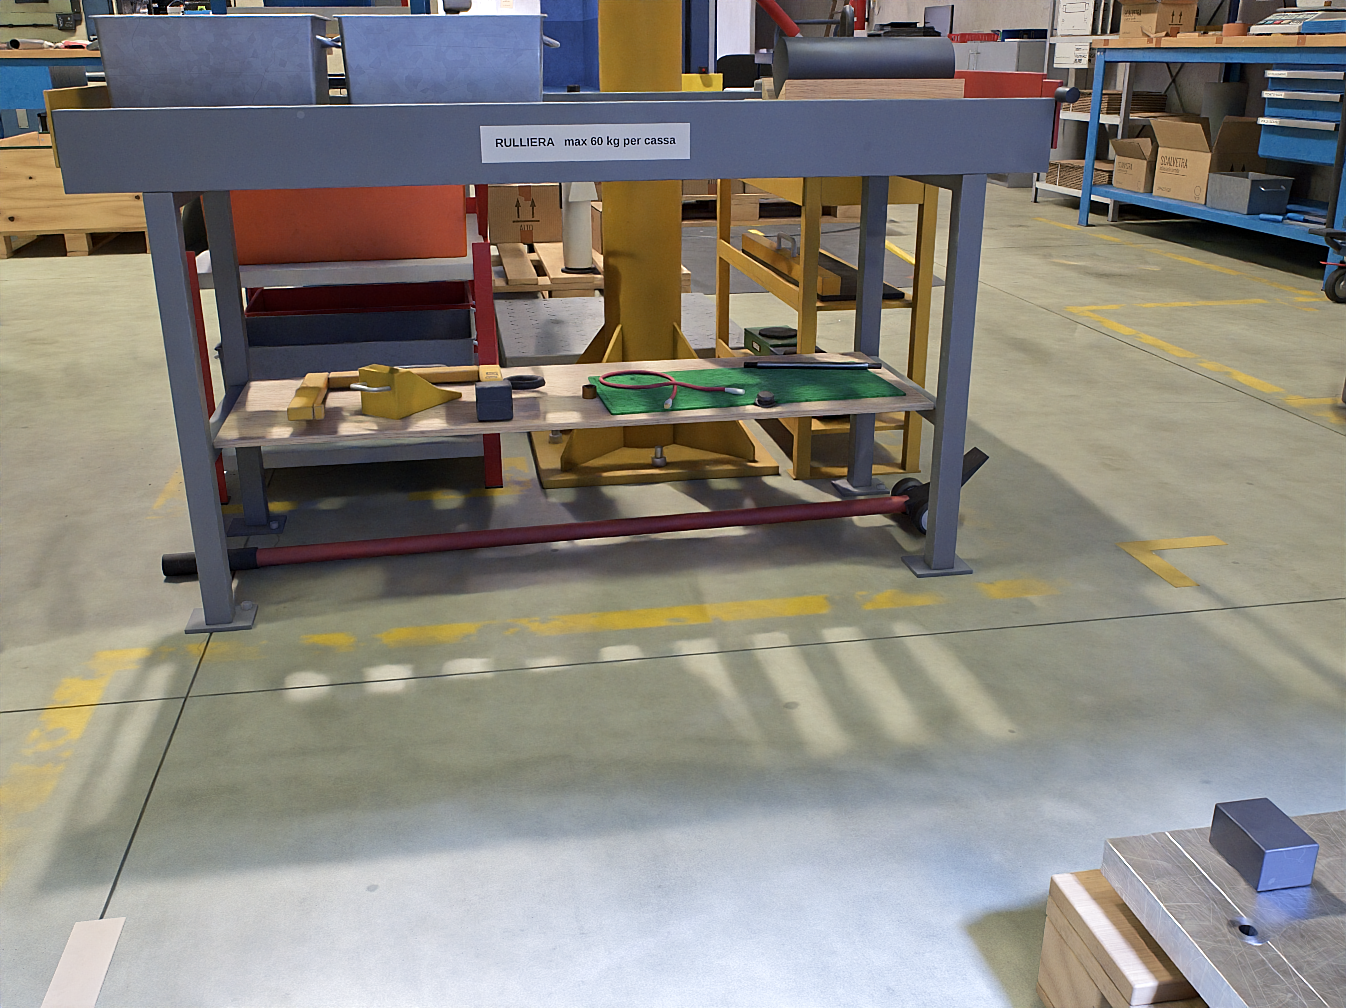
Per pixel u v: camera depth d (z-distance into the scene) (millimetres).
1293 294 4469
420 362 2465
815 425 2571
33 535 2271
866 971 1185
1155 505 2396
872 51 1951
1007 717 1636
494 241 4737
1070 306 4267
